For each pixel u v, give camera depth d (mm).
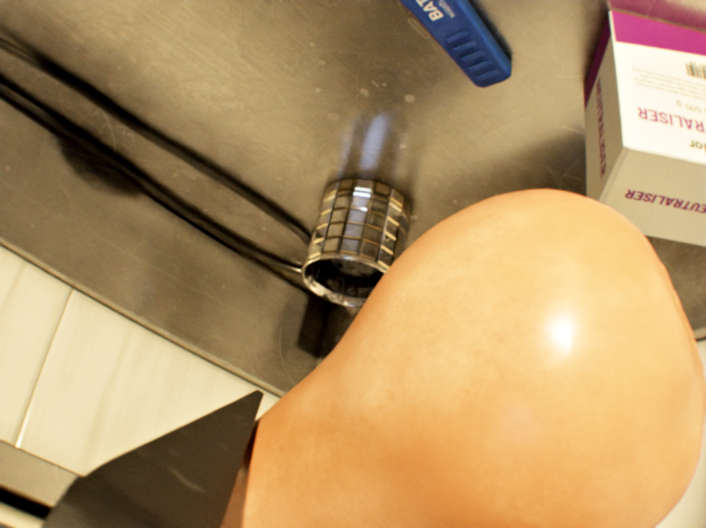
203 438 103
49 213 554
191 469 93
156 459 89
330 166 551
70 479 308
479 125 476
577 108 440
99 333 578
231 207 633
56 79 503
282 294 722
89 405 552
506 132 476
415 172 537
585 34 385
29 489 291
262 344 686
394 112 483
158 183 621
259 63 465
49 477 301
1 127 536
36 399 517
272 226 647
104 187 601
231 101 505
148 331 615
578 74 414
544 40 398
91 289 567
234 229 666
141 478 83
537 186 520
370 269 594
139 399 589
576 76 416
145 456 88
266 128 525
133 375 591
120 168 598
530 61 415
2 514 300
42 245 542
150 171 607
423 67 440
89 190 588
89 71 501
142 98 519
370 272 592
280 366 695
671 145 308
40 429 512
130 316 596
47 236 547
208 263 665
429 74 444
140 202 625
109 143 580
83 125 564
